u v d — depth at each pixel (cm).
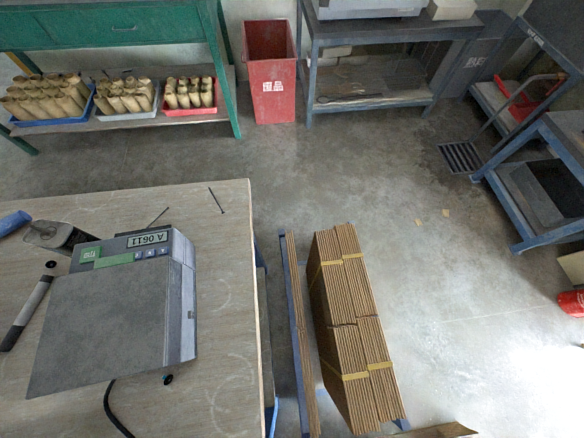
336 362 64.2
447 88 186.1
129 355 30.6
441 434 93.6
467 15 126.8
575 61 118.6
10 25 96.8
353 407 56.1
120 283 34.6
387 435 97.1
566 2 119.4
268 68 139.1
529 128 119.3
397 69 181.3
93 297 33.7
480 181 156.4
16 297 45.1
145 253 38.3
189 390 39.3
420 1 111.7
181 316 37.5
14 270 47.3
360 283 69.2
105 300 33.5
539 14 131.3
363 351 61.7
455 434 90.0
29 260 48.3
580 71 117.3
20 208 53.5
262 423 37.7
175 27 105.0
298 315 64.7
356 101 163.6
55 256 48.8
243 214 54.2
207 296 46.0
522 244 129.3
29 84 139.6
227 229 52.5
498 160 137.5
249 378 40.2
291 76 145.4
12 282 46.3
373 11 118.9
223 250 50.3
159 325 32.3
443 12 123.9
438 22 127.0
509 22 168.5
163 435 36.7
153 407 38.2
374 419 54.9
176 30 106.0
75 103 141.3
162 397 38.8
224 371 40.6
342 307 66.1
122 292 34.1
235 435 36.9
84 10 95.7
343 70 175.0
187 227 52.4
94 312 32.8
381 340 62.7
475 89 176.7
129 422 37.2
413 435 96.5
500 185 140.0
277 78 145.4
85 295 33.8
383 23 125.1
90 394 38.7
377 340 62.5
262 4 154.6
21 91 139.6
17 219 49.0
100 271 35.3
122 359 30.4
